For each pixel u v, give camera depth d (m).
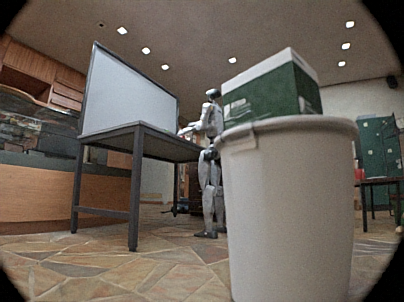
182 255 1.072
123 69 2.153
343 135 0.511
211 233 1.486
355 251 0.981
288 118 0.489
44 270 0.730
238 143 0.579
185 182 7.010
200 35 2.519
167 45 2.709
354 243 1.143
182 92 4.062
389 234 1.204
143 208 3.884
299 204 0.475
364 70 3.008
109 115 1.946
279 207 0.492
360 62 2.816
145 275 0.791
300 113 0.534
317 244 0.454
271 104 0.611
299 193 0.478
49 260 0.856
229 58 2.980
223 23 2.309
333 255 0.452
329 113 3.522
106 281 0.712
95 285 0.666
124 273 0.798
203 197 1.563
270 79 0.623
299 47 2.651
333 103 3.511
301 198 0.476
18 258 0.797
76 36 2.445
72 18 2.138
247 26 2.340
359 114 3.256
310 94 0.614
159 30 2.428
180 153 2.247
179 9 2.112
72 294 0.578
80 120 1.659
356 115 3.280
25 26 2.115
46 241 1.170
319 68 3.101
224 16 2.202
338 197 0.475
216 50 2.807
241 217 0.567
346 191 0.490
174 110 2.968
